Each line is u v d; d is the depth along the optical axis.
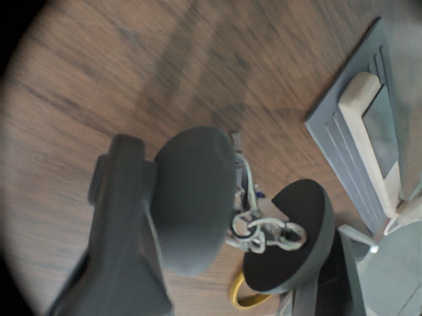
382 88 0.114
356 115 0.117
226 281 0.143
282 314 0.199
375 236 0.342
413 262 0.356
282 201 0.087
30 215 0.063
